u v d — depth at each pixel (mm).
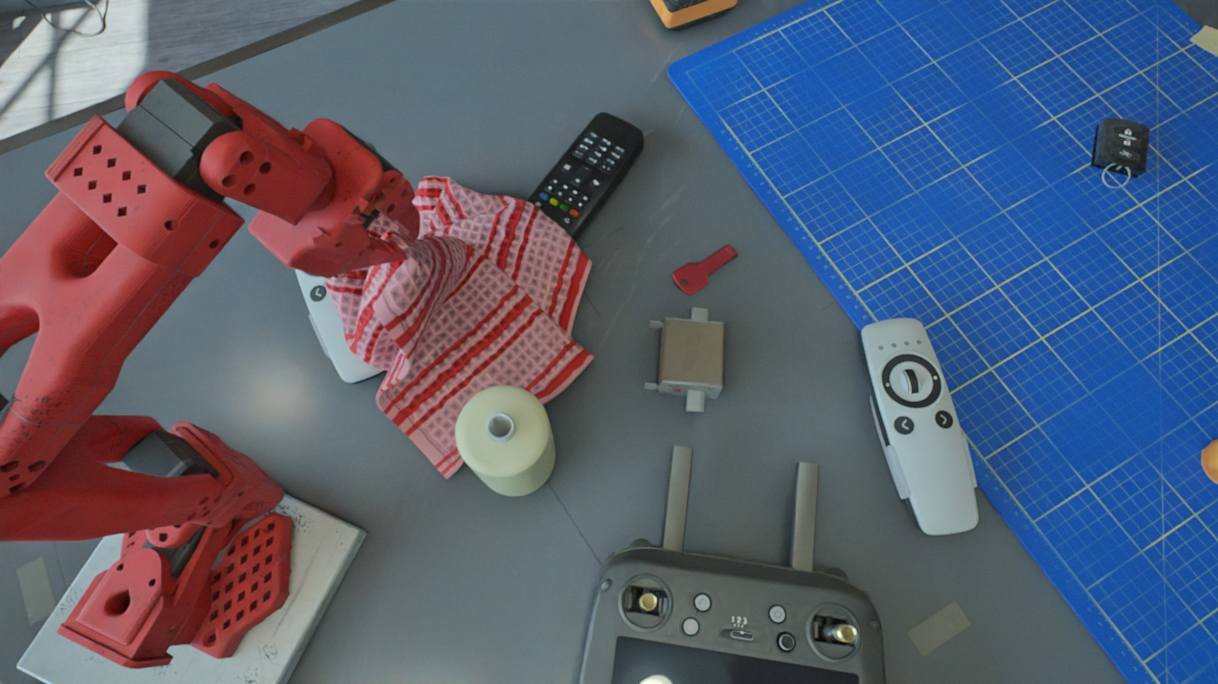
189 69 638
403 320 415
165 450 364
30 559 484
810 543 468
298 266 329
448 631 468
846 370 537
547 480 505
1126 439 515
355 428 518
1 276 256
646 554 449
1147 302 555
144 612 390
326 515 479
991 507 500
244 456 450
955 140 611
